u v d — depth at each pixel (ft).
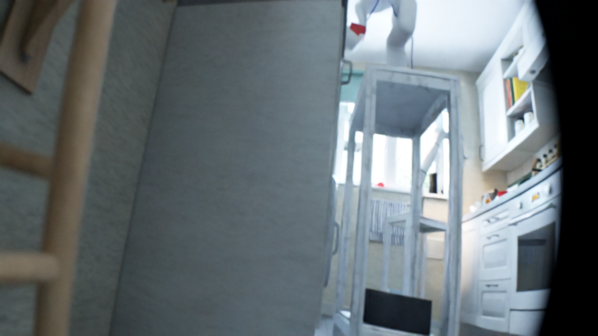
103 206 2.472
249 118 2.695
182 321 2.457
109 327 2.637
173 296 2.528
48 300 0.788
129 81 2.664
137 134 2.844
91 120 0.899
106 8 0.924
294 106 2.594
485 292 6.592
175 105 2.965
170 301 2.526
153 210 2.771
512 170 8.369
